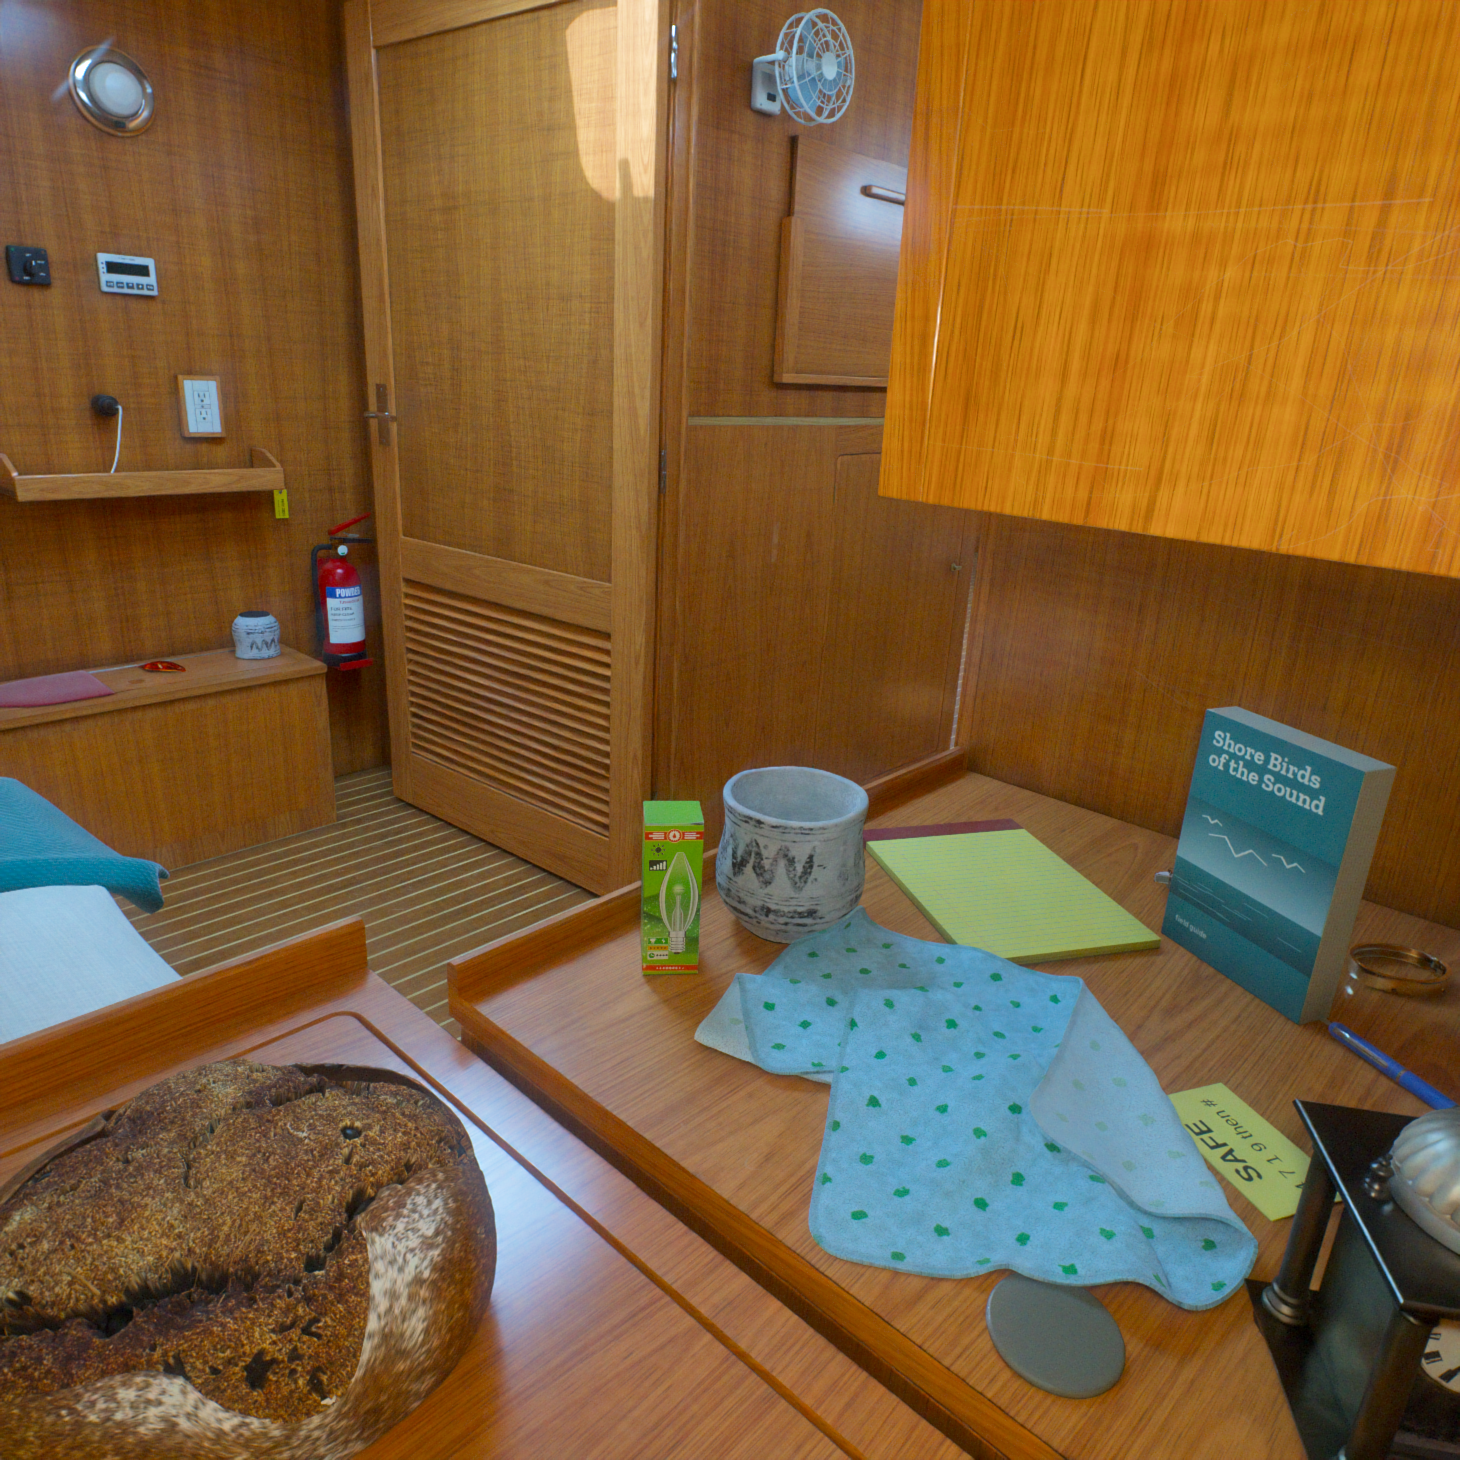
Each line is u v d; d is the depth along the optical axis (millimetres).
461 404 2228
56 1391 338
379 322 2331
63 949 779
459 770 2529
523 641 2283
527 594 2214
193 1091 447
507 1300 457
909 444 338
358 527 2736
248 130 2308
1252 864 676
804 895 682
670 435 1936
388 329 2321
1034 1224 478
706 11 1813
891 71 2205
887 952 708
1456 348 235
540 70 1879
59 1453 330
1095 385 293
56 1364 343
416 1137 440
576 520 2081
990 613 1006
